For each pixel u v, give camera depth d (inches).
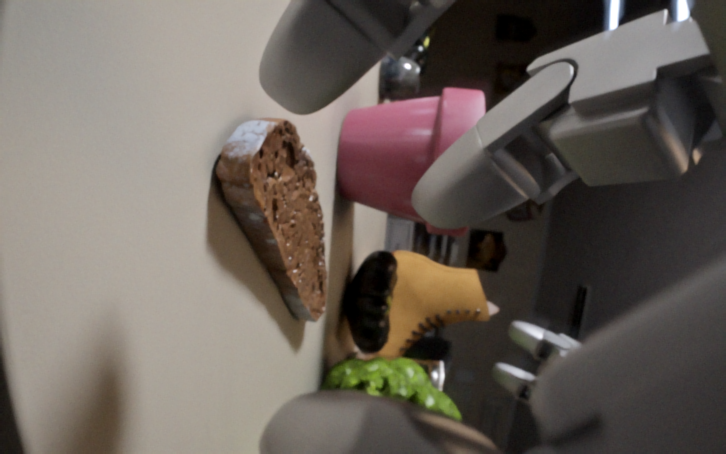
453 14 211.52
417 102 13.79
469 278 27.11
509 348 235.73
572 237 181.93
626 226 130.66
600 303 143.99
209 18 5.44
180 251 5.52
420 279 27.23
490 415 236.60
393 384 13.54
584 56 3.31
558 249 199.81
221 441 7.34
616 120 2.83
